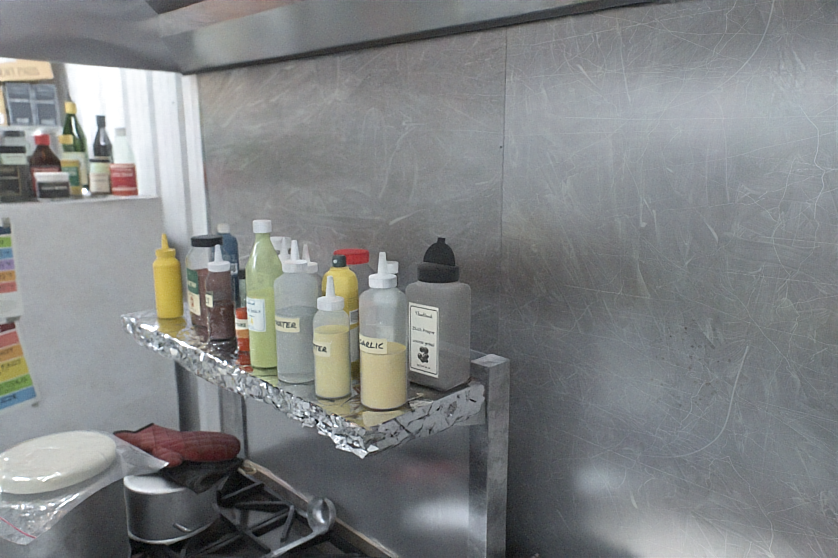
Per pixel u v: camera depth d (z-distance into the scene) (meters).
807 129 0.891
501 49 1.226
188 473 1.472
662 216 1.051
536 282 1.246
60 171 2.108
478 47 1.266
